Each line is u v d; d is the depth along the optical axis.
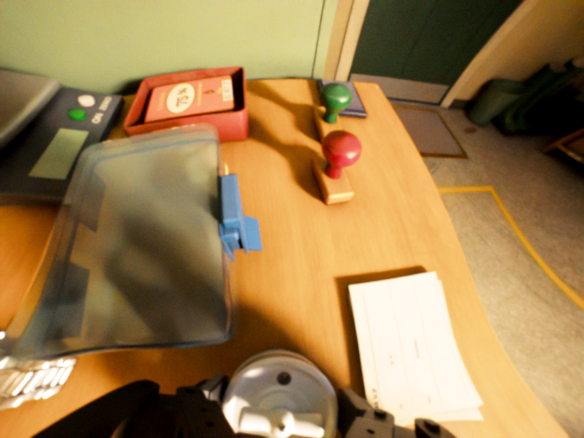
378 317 0.166
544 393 0.857
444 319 0.165
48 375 0.132
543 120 1.771
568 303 1.042
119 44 0.255
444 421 0.137
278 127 0.259
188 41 0.267
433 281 0.180
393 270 0.190
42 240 0.181
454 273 0.190
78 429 0.052
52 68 0.271
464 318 0.171
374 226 0.208
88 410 0.058
